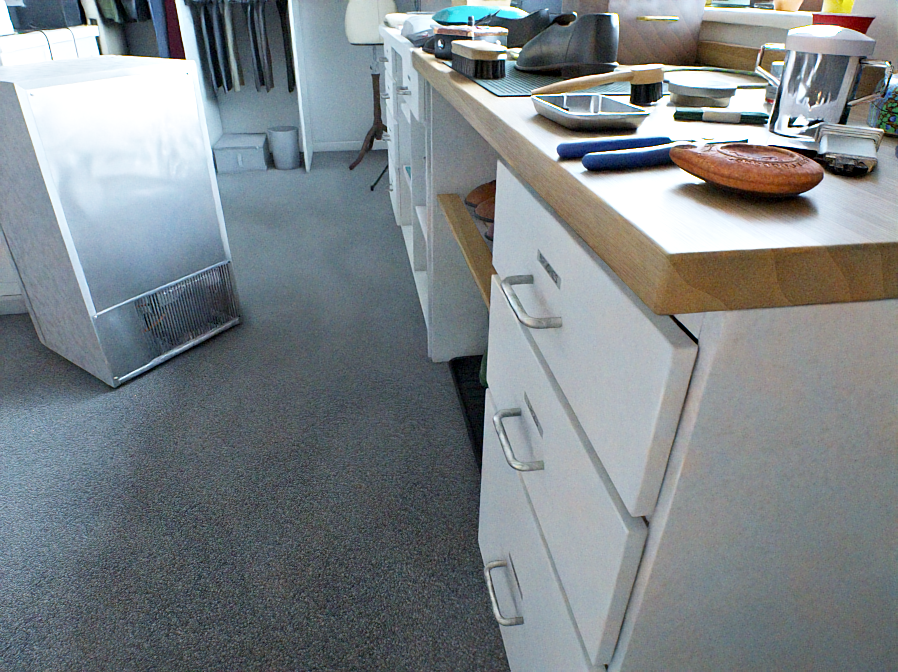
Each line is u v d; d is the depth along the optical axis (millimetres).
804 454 403
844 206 377
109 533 1244
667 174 436
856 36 505
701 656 527
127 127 1496
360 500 1340
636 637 490
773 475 409
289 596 1122
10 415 1587
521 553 771
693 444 379
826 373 366
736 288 318
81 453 1461
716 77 994
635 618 476
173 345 1808
